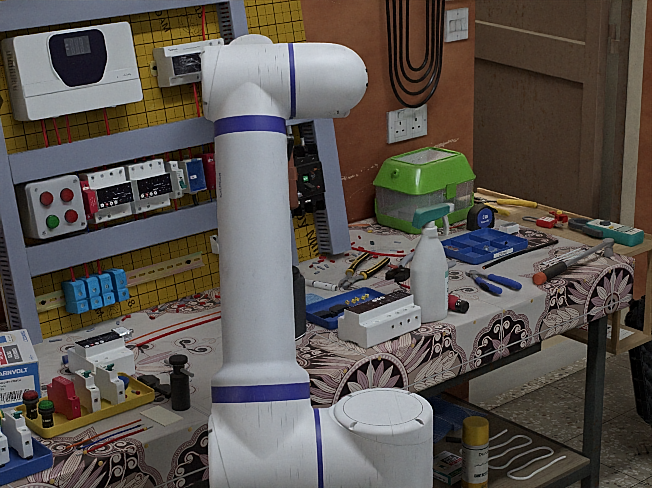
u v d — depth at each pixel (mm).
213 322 2805
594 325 3189
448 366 2772
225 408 1972
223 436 1959
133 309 2866
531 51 4766
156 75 2866
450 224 3429
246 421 1952
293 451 1950
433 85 3554
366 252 3144
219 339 2713
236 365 1986
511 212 3523
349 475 1952
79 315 2781
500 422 3508
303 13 3195
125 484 2270
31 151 2626
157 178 2803
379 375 2635
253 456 1945
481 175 5244
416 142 3563
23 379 2415
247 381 1956
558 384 4233
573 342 4562
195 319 2820
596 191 4619
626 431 3905
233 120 2014
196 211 2888
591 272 3053
